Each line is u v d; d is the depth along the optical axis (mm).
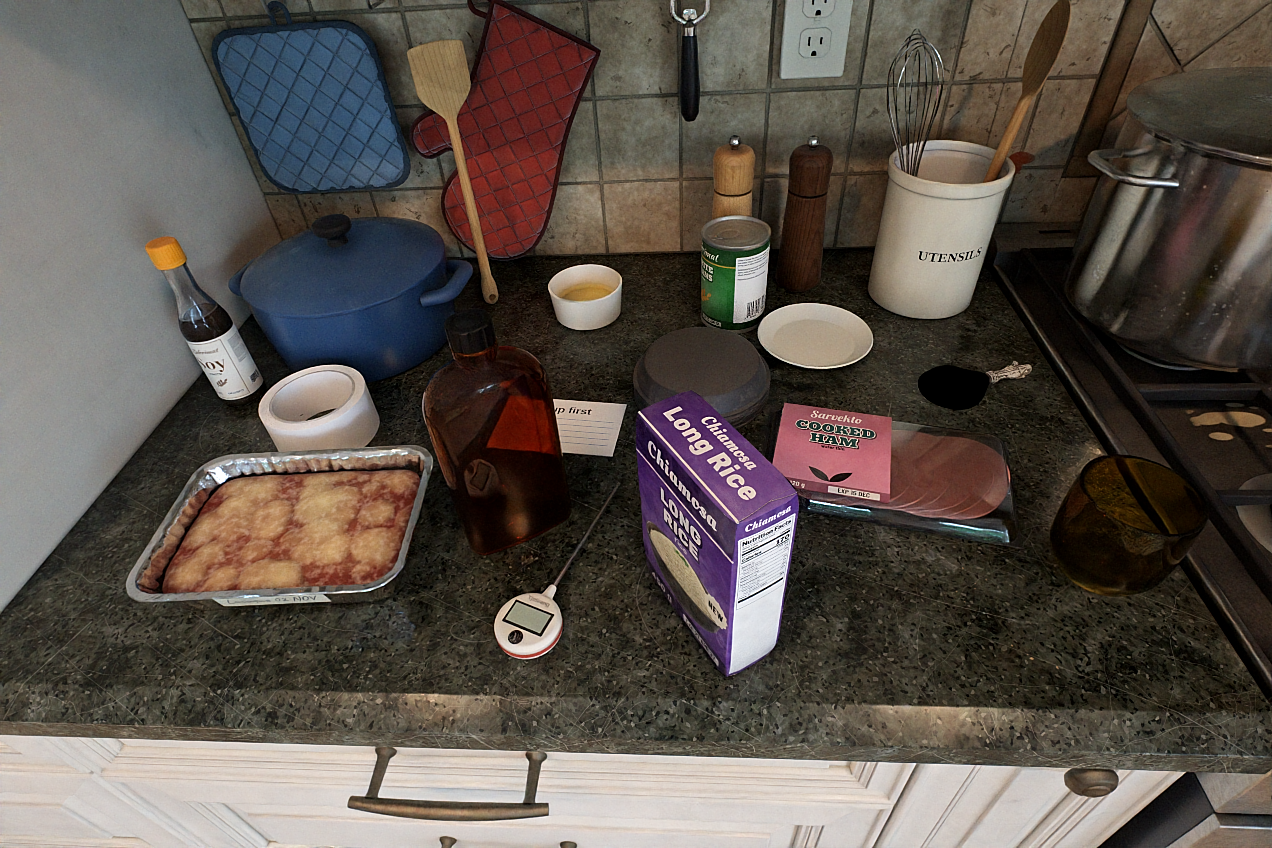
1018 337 760
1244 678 464
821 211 792
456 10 759
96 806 713
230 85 789
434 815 535
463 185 768
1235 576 532
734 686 481
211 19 780
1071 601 515
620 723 474
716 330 729
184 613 552
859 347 747
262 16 775
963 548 556
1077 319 715
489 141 807
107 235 669
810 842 677
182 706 500
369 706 490
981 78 776
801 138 831
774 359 755
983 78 776
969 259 745
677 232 922
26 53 588
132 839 816
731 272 743
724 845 693
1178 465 566
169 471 677
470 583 558
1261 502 536
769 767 581
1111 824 604
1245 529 563
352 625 535
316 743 504
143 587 524
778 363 750
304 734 494
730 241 740
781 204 887
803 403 698
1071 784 479
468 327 453
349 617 541
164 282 742
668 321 822
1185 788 544
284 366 799
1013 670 478
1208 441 638
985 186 685
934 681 475
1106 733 450
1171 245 605
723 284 756
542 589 550
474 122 793
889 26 747
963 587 529
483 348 460
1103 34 741
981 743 454
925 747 456
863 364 740
